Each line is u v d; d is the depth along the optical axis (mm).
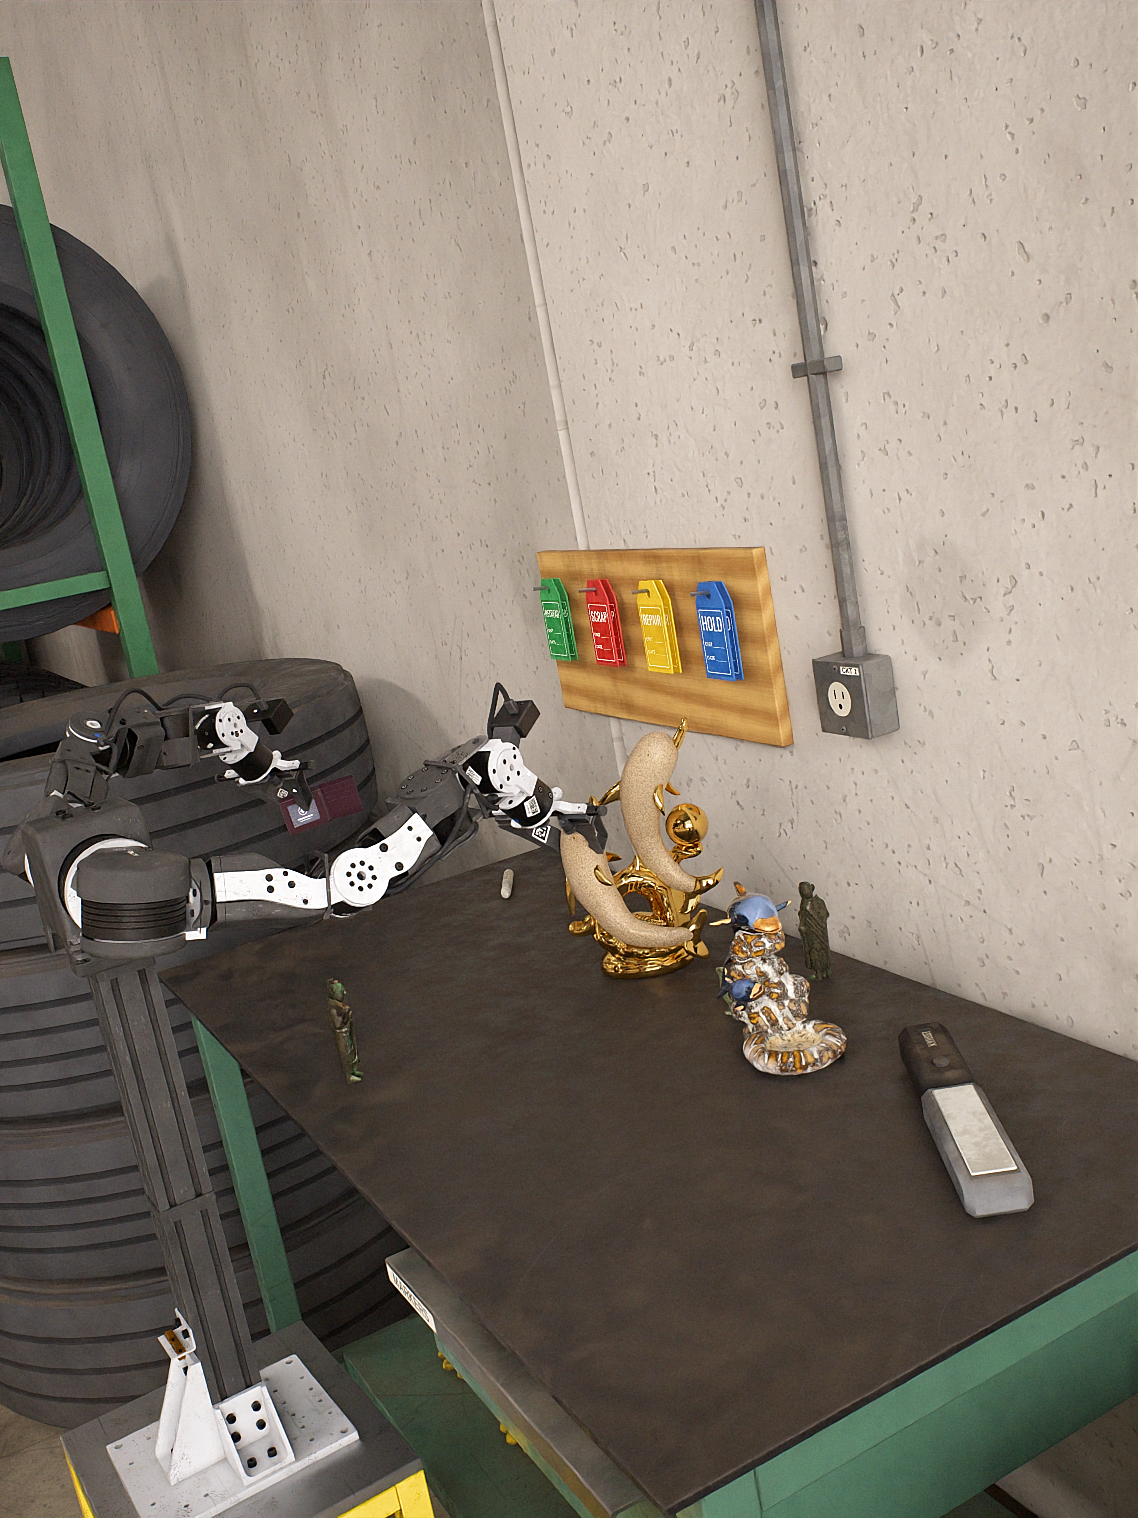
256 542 3532
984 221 1323
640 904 2066
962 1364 1057
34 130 4413
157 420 3531
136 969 1581
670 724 2007
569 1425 1123
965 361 1387
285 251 2858
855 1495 1097
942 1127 1265
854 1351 1049
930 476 1468
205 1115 2432
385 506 2752
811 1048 1478
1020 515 1377
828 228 1503
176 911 1433
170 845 2356
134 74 3406
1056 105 1223
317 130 2571
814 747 1760
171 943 1428
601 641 2059
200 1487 1650
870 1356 1041
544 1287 1196
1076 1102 1328
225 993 2018
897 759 1630
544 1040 1672
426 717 2852
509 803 1680
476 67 2036
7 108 3209
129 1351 2492
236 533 3660
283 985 2007
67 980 2346
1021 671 1429
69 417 3343
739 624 1798
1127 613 1298
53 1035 2360
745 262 1634
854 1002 1621
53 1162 2413
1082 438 1290
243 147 2910
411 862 1548
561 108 1877
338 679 2712
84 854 1475
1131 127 1167
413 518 2650
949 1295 1092
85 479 3373
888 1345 1049
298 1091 1658
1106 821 1383
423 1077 1634
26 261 3307
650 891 1808
